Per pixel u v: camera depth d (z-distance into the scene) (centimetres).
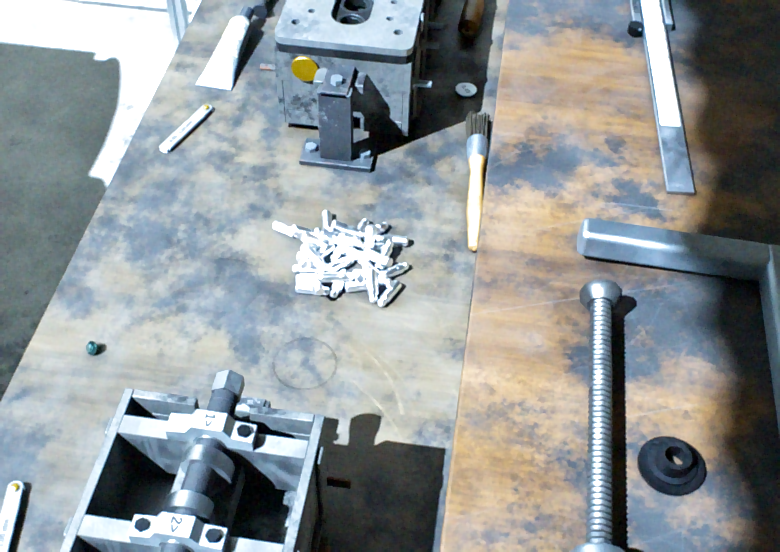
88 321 103.0
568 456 44.6
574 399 46.7
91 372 98.6
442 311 104.7
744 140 59.6
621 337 49.3
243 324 103.1
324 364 99.8
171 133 123.4
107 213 113.7
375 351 101.0
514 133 59.7
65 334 101.8
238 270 108.1
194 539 67.7
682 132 59.4
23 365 99.1
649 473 43.8
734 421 46.0
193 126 123.5
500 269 52.2
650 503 43.1
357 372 99.2
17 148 252.9
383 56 113.3
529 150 58.7
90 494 71.9
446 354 100.9
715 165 58.0
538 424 45.8
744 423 46.0
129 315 103.6
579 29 67.1
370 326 103.2
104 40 284.9
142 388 97.4
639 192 56.4
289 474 76.4
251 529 77.5
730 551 41.6
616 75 63.7
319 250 108.4
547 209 55.3
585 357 48.4
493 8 143.1
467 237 112.0
